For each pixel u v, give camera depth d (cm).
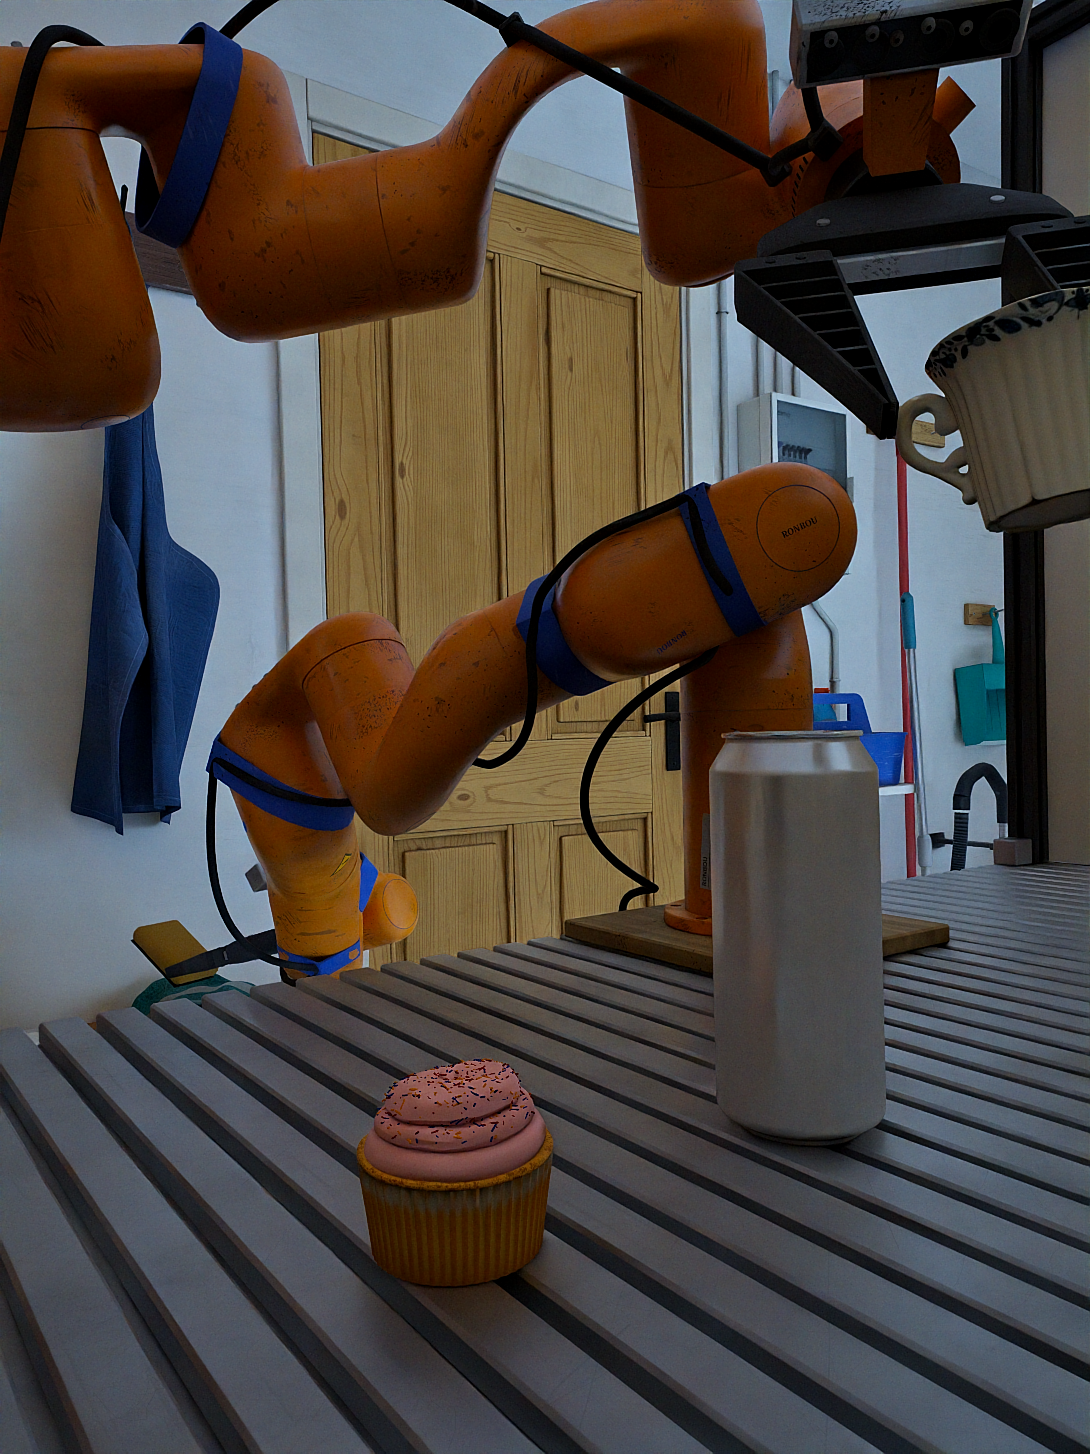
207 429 172.9
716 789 42.2
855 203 47.3
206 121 56.1
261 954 91.0
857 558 264.8
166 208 57.6
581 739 216.1
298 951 97.9
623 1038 55.0
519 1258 32.2
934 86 45.3
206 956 119.3
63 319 53.8
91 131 53.9
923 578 279.8
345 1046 56.4
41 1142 44.7
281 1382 27.1
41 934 158.9
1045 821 115.8
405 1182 31.1
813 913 39.8
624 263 222.5
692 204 57.3
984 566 295.1
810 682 76.0
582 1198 36.8
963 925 82.4
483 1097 31.9
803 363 40.8
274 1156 41.1
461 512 200.5
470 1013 60.4
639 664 66.9
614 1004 62.2
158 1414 26.0
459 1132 31.4
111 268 54.7
